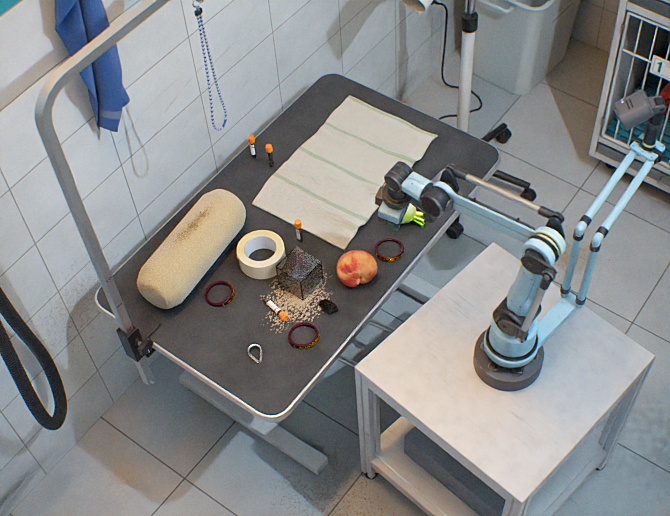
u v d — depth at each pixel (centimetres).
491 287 232.2
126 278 238.9
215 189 254.5
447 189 192.8
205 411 285.3
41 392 254.3
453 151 257.7
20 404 248.7
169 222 248.8
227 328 228.3
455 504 247.5
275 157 260.1
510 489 201.0
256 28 256.7
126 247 256.1
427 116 266.0
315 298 231.9
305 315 229.3
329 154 259.0
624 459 267.4
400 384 218.0
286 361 222.0
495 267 235.7
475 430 209.9
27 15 187.5
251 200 251.5
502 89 358.8
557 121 347.4
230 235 236.0
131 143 236.5
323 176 253.5
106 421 284.9
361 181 252.6
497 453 206.3
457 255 313.9
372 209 246.4
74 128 216.3
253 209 249.7
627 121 194.3
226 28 245.7
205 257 230.0
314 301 231.4
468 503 245.4
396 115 266.9
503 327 201.0
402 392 216.7
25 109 200.3
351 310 229.3
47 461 272.4
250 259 233.8
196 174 267.2
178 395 289.0
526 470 203.4
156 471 274.3
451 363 220.4
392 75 338.6
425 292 299.0
